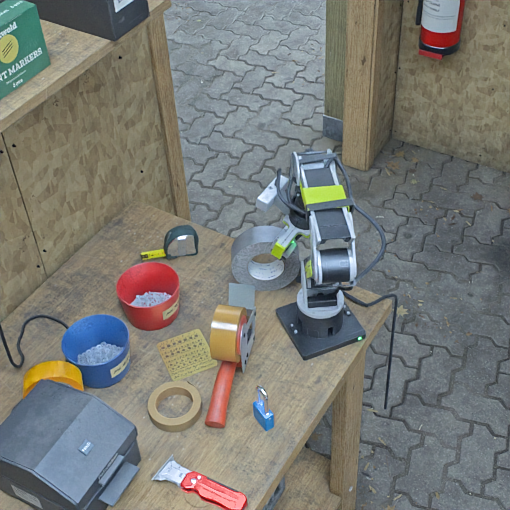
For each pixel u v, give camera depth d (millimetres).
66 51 1322
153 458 1519
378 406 2636
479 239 3162
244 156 3609
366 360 2771
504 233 3179
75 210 1883
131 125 1958
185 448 1530
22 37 1224
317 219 1376
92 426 1413
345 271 1361
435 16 2971
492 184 3390
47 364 1548
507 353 2767
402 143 3627
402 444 2533
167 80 2001
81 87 1760
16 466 1357
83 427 1407
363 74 3187
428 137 3537
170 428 1547
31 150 1693
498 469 2457
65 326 1755
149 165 2080
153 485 1479
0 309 1777
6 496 1480
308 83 3997
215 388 1564
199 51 4266
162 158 2121
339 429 1975
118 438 1418
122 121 1923
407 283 3014
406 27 3267
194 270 1863
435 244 3160
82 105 1782
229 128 3764
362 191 3405
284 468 1504
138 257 1903
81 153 1833
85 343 1692
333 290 1675
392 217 3276
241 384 1628
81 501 1349
